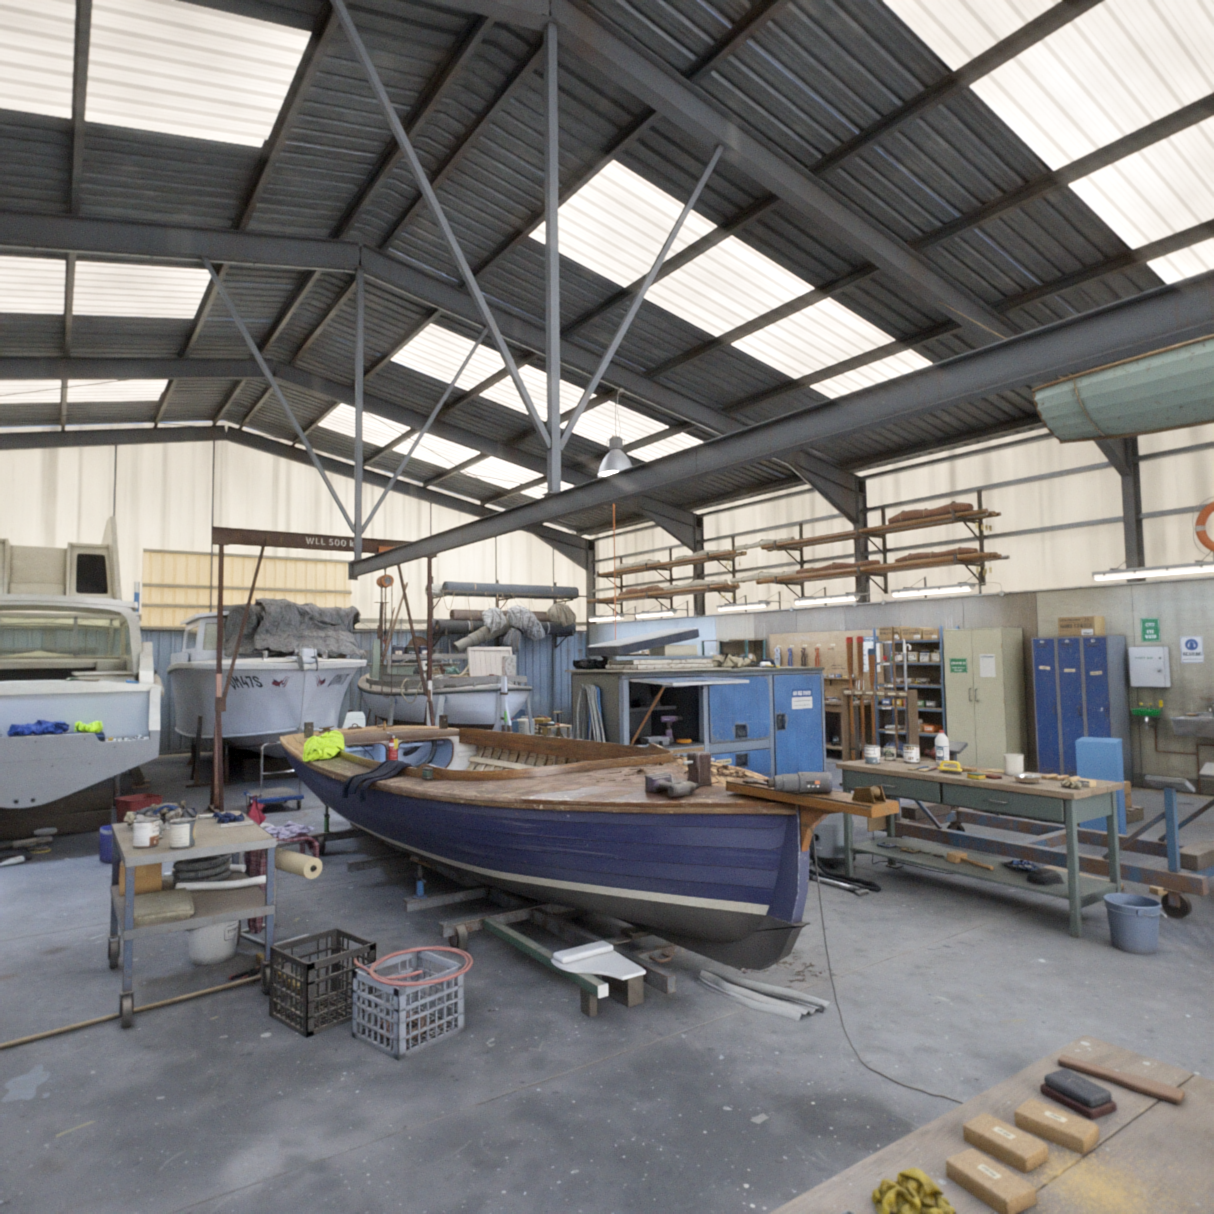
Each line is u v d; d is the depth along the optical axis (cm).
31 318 941.7
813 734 839.1
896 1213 114.2
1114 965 417.3
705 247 782.9
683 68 601.2
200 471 1505.6
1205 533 906.3
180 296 951.8
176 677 1180.5
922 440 1177.3
